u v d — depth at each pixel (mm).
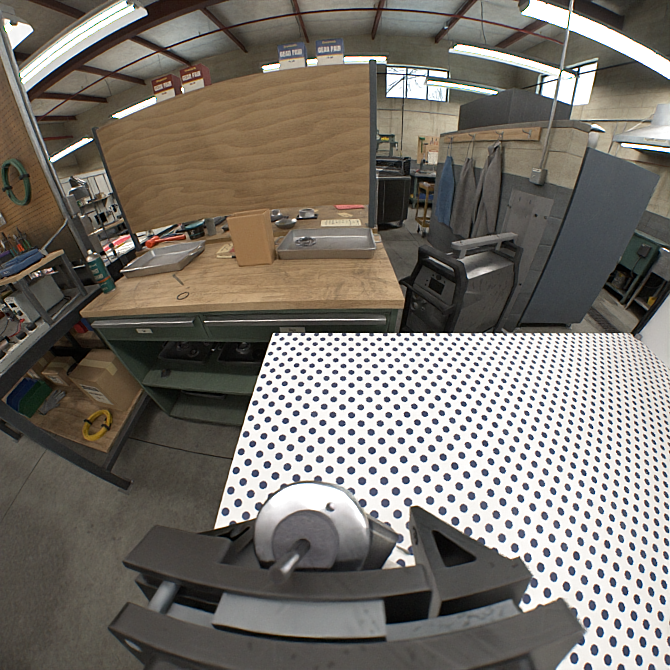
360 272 754
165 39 2466
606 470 266
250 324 691
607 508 221
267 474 352
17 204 662
